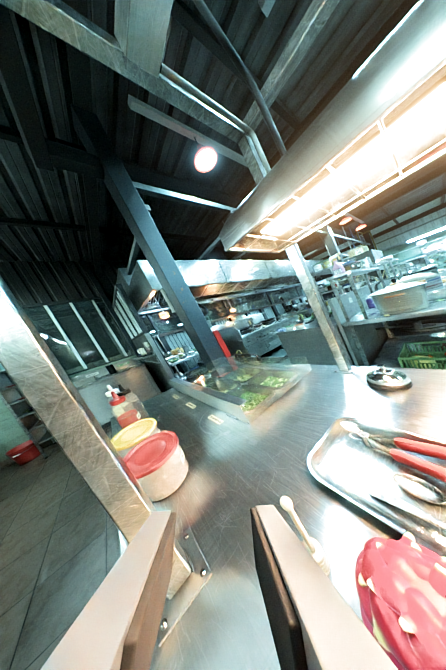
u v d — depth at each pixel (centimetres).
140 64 29.6
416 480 21.9
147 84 32.9
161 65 30.4
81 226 219.5
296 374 64.4
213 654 14.5
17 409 201.6
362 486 23.3
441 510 18.9
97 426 18.2
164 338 349.6
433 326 207.6
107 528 97.3
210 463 34.8
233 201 220.4
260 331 341.5
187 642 15.4
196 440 43.3
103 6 87.0
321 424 36.5
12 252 235.3
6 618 72.0
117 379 247.4
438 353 153.7
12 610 74.0
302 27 32.2
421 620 9.8
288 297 1102.8
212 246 218.5
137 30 26.3
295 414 42.2
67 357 439.4
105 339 493.7
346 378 51.9
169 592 18.1
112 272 324.7
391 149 15.0
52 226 202.4
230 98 137.6
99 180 171.5
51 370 16.3
